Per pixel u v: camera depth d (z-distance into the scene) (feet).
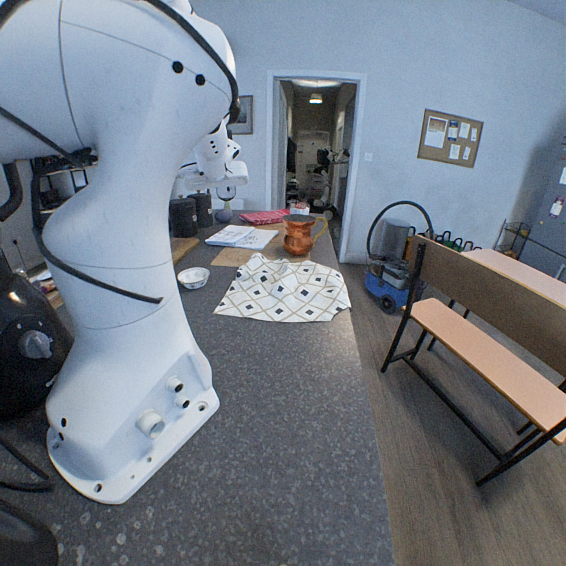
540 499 2.023
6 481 0.459
